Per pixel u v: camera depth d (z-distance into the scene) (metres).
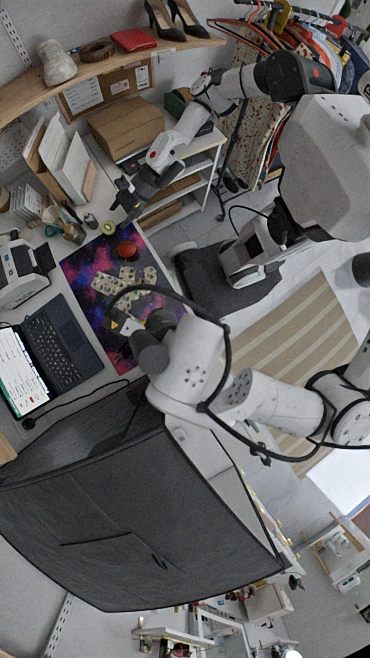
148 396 0.263
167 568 0.215
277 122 0.764
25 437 0.571
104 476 0.263
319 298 1.572
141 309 0.784
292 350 1.534
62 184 0.663
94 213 0.824
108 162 0.850
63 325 0.766
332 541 1.086
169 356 0.243
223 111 0.507
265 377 0.272
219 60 0.728
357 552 0.780
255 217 0.694
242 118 0.865
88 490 0.259
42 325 0.768
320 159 0.275
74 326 0.766
